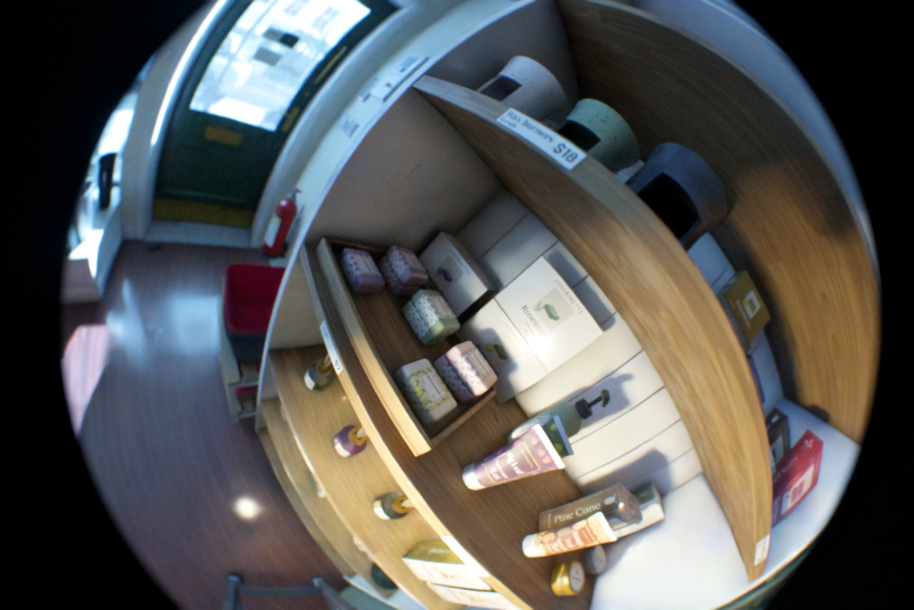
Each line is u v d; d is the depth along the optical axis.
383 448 0.214
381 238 0.405
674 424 0.320
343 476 0.380
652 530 0.244
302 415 0.401
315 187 0.990
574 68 0.230
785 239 0.092
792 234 0.075
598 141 0.190
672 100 0.137
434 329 0.343
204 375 0.629
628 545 0.252
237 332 0.446
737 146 0.096
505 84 0.214
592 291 0.405
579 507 0.242
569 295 0.356
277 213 0.930
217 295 0.876
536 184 0.214
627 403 0.373
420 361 0.293
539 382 0.459
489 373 0.342
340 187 0.264
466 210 0.480
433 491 0.209
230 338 0.448
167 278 0.557
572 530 0.192
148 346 0.360
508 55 0.187
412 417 0.228
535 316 0.384
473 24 0.497
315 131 0.955
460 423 0.274
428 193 0.378
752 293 0.186
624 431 0.372
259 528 0.433
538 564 0.200
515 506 0.266
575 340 0.353
